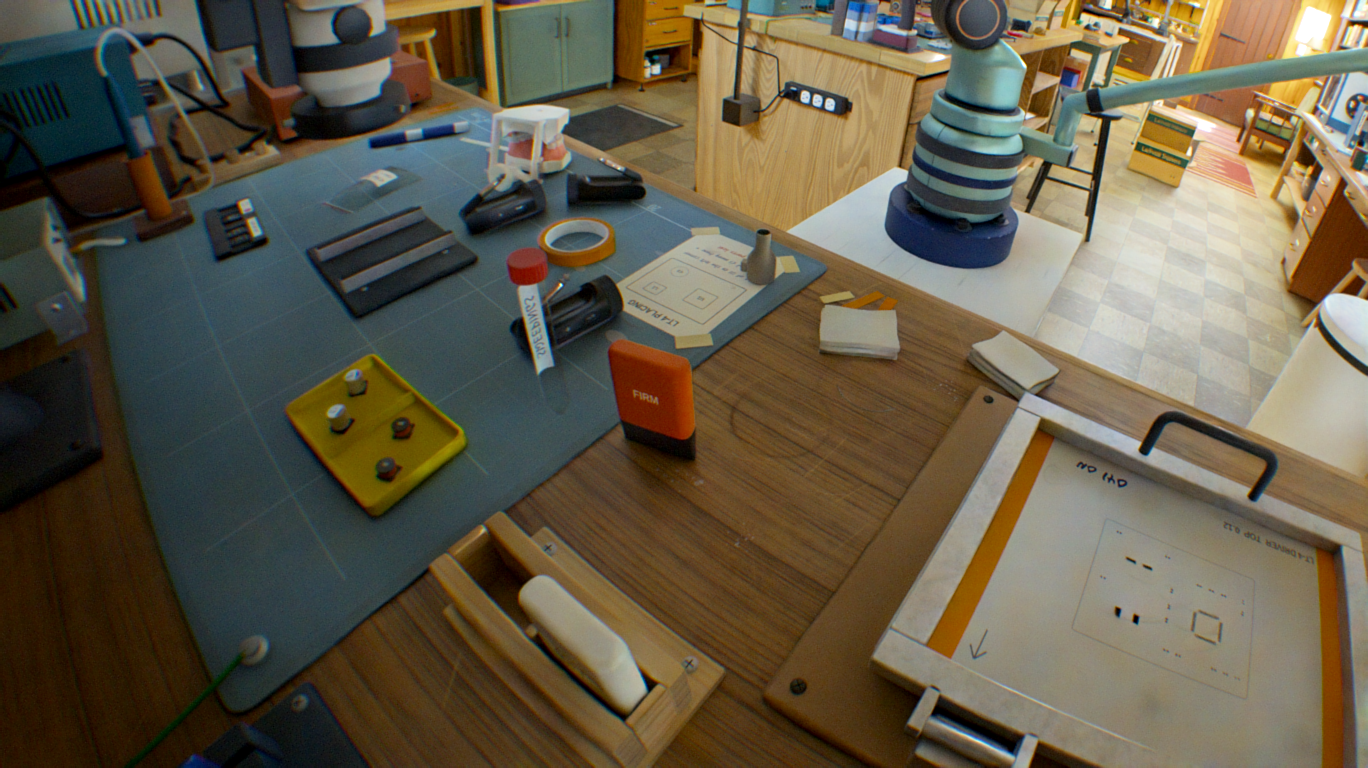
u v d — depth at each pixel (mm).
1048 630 258
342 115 314
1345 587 286
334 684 171
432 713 180
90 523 162
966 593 269
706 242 551
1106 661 247
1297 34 6207
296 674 165
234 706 141
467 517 263
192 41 571
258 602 179
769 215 2008
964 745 198
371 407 294
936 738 200
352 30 294
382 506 244
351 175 518
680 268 506
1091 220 2871
